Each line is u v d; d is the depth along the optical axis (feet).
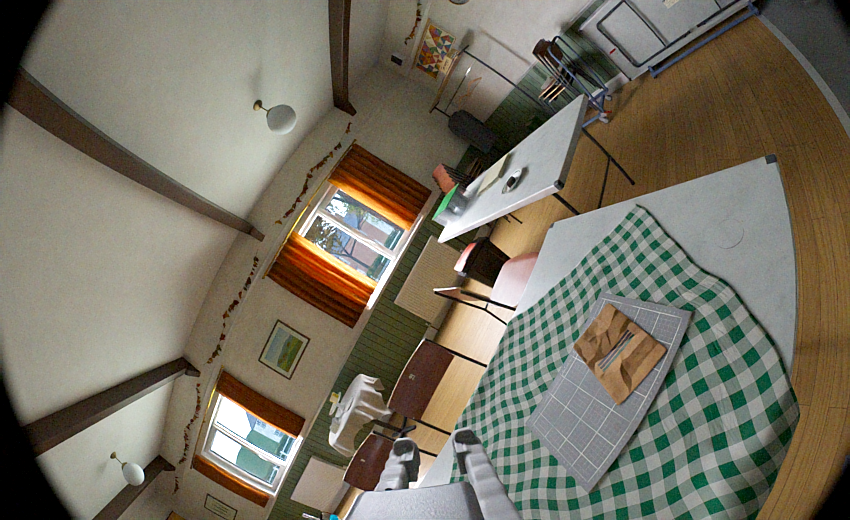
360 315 10.177
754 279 0.713
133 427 3.796
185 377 7.195
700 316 0.953
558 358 1.803
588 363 1.507
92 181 1.881
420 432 7.188
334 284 9.953
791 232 0.549
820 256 0.904
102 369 2.639
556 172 3.596
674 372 0.939
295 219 9.975
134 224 3.433
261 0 3.454
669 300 1.197
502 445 1.686
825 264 0.816
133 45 1.482
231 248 8.896
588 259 2.107
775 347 0.477
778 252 0.608
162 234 4.601
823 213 0.907
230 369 8.120
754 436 0.366
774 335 0.506
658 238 1.483
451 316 10.759
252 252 9.203
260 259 9.288
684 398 0.804
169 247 5.077
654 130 4.906
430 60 10.728
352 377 9.805
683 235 1.286
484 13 7.443
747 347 0.620
